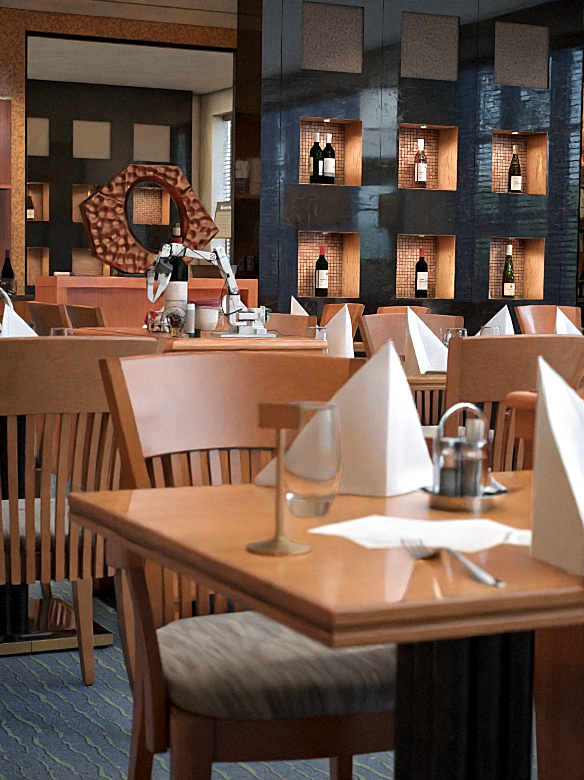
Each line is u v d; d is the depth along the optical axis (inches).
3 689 150.49
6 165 424.46
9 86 423.85
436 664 69.98
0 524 128.42
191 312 169.45
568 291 381.15
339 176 360.72
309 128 356.54
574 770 92.31
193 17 444.43
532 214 374.84
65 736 135.47
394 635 53.32
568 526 59.70
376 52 352.97
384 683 83.87
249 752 82.18
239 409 102.17
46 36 429.15
